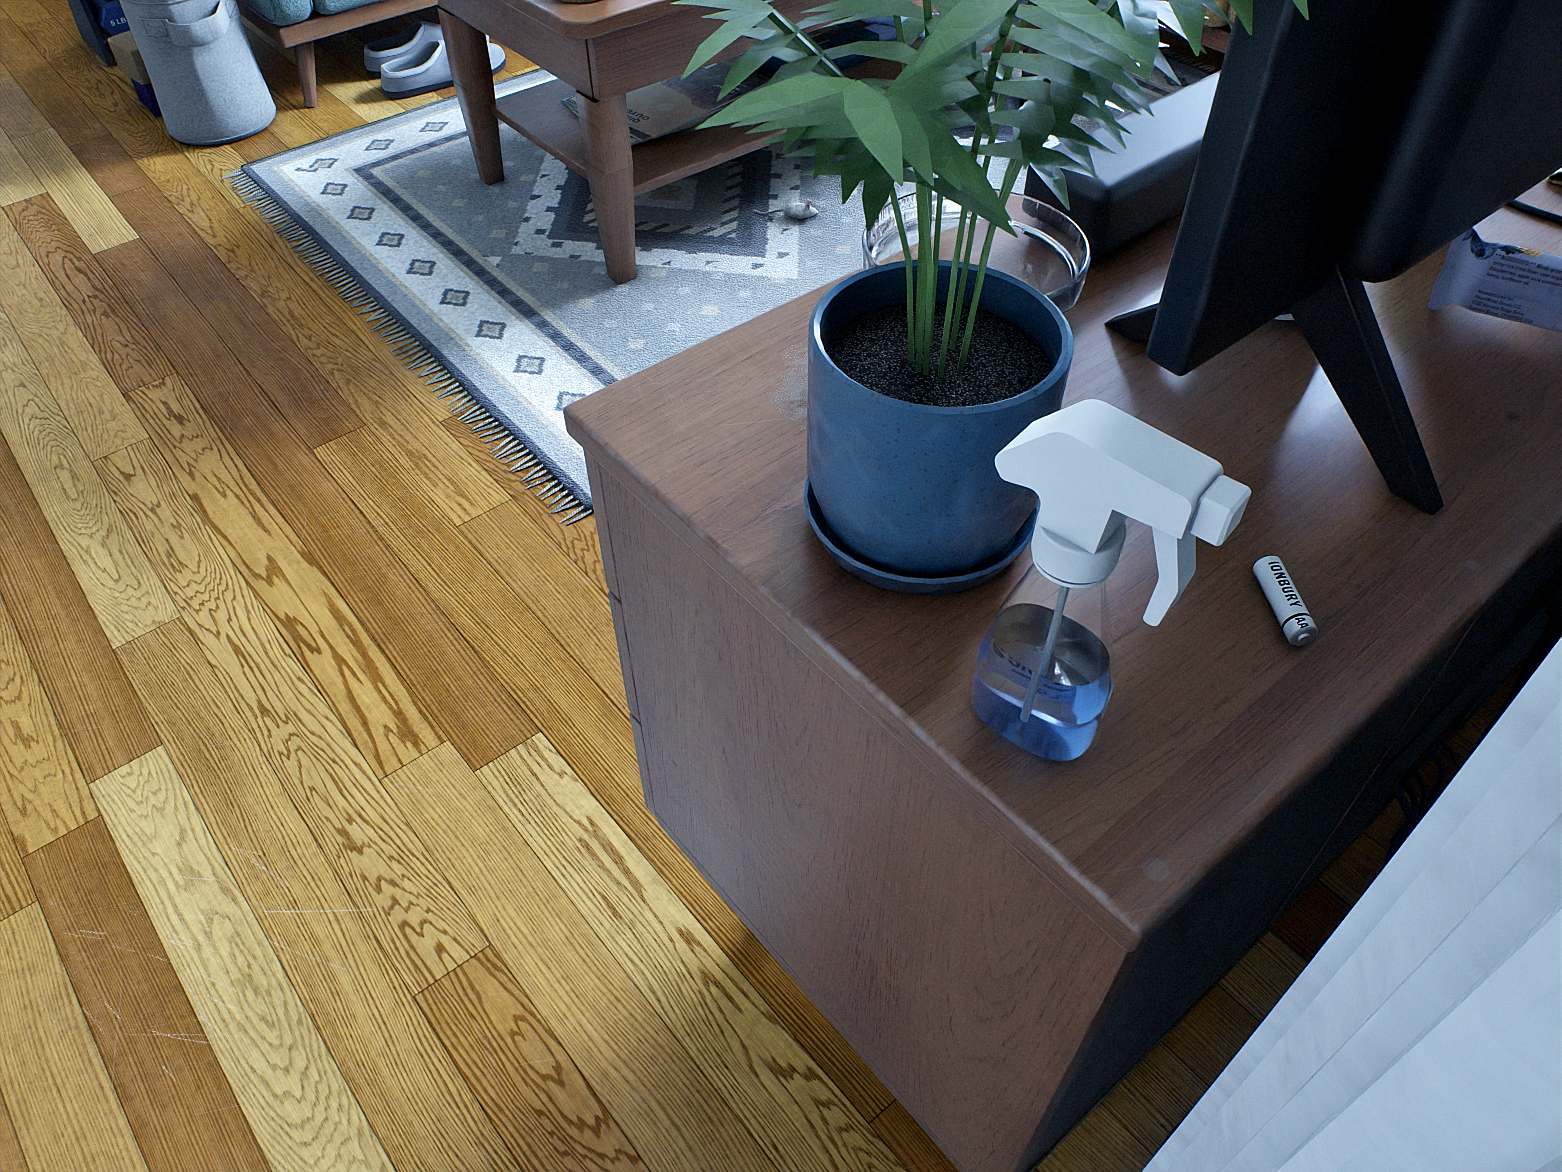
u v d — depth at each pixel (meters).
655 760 0.902
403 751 1.223
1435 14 0.469
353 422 1.599
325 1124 0.961
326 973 1.053
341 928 1.084
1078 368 0.695
